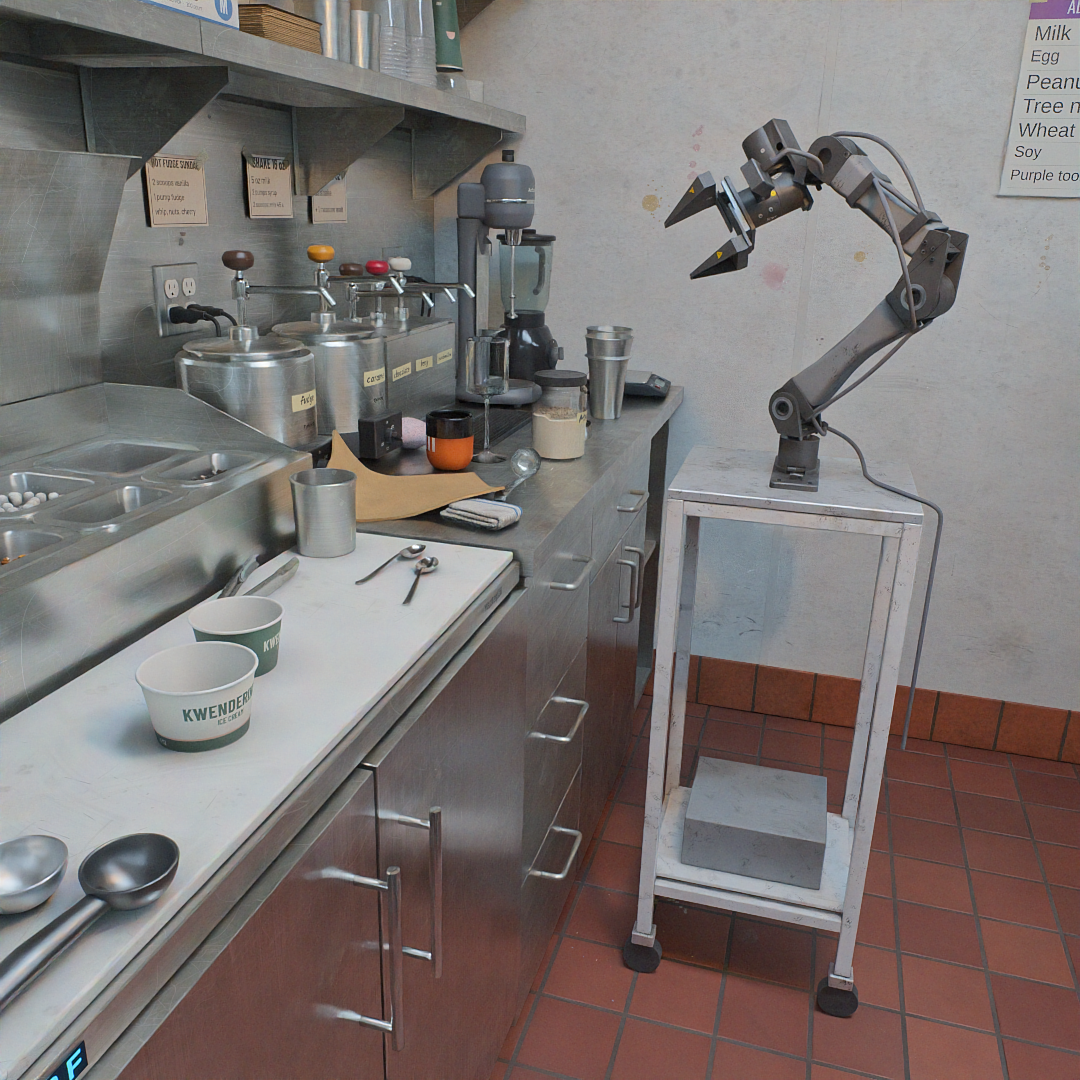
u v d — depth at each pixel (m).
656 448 2.589
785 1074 1.616
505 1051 1.645
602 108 2.398
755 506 1.488
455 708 1.083
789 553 2.606
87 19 1.021
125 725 0.855
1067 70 2.096
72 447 1.349
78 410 1.367
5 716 0.874
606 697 2.036
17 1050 0.530
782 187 1.485
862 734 1.862
